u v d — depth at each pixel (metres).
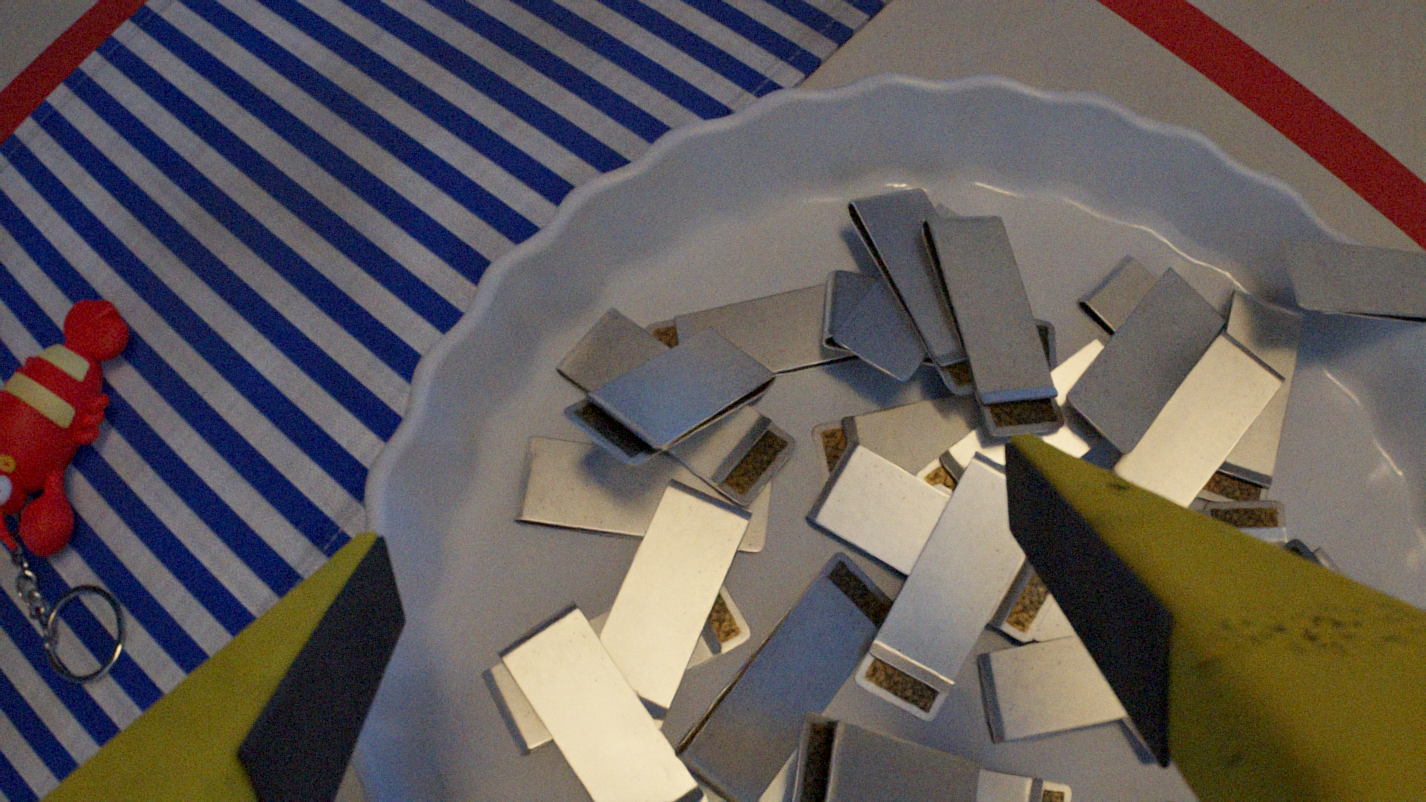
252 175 0.288
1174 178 0.295
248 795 0.109
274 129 0.293
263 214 0.285
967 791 0.253
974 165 0.304
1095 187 0.304
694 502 0.263
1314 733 0.094
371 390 0.275
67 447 0.249
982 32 0.332
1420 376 0.283
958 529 0.263
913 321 0.274
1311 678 0.101
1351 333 0.293
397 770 0.226
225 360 0.272
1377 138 0.340
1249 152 0.331
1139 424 0.272
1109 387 0.272
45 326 0.269
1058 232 0.305
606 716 0.245
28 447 0.239
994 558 0.263
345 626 0.147
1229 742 0.107
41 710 0.240
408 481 0.243
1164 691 0.123
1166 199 0.302
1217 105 0.335
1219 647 0.111
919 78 0.278
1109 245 0.306
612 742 0.244
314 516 0.264
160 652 0.249
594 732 0.243
